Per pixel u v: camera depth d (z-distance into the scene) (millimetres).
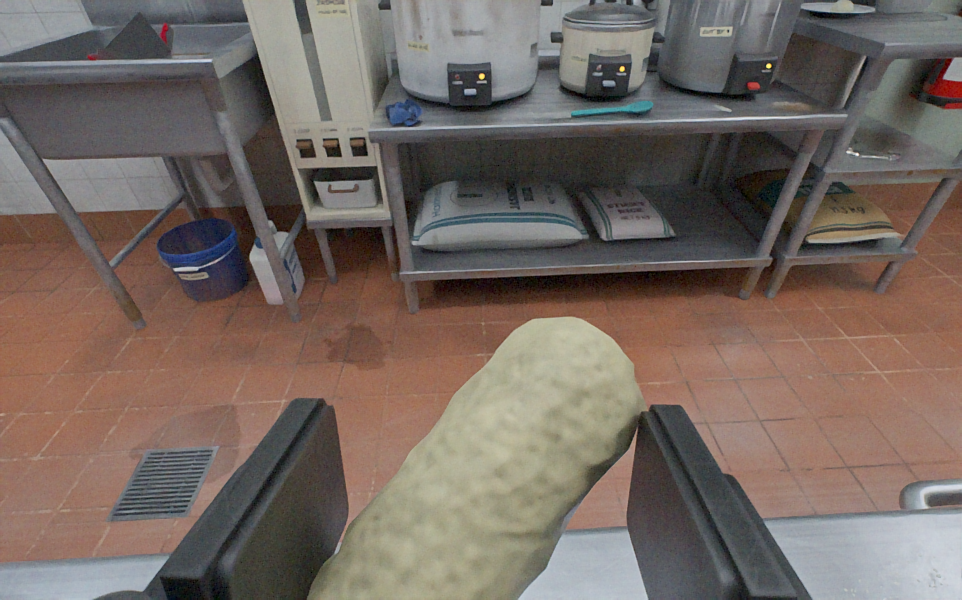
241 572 59
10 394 1456
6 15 1600
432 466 83
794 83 1878
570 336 88
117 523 1137
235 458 1272
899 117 1990
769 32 1318
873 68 1263
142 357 1574
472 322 1690
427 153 1982
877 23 1413
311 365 1536
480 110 1378
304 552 78
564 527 88
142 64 1120
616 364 89
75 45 1448
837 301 1756
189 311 1760
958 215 2250
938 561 217
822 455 1255
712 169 2097
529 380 84
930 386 1435
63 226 2109
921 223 1593
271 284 1716
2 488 1212
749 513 73
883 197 2234
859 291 1802
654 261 1628
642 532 87
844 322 1666
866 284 1835
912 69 1868
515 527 78
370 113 1454
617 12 1314
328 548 89
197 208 2087
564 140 1977
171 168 1889
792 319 1681
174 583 55
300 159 1535
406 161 2000
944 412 1359
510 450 79
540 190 1783
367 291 1841
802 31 1487
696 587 62
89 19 1568
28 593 212
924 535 227
